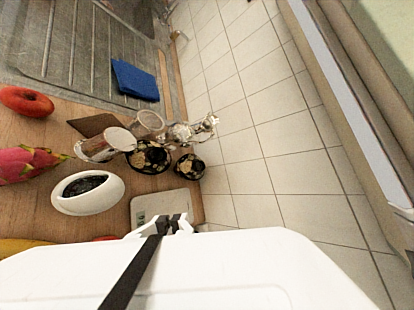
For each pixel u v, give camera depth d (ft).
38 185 0.840
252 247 0.242
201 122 1.281
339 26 0.470
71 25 1.282
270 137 1.378
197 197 1.846
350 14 0.403
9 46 0.918
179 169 1.419
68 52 1.195
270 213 1.327
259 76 1.497
